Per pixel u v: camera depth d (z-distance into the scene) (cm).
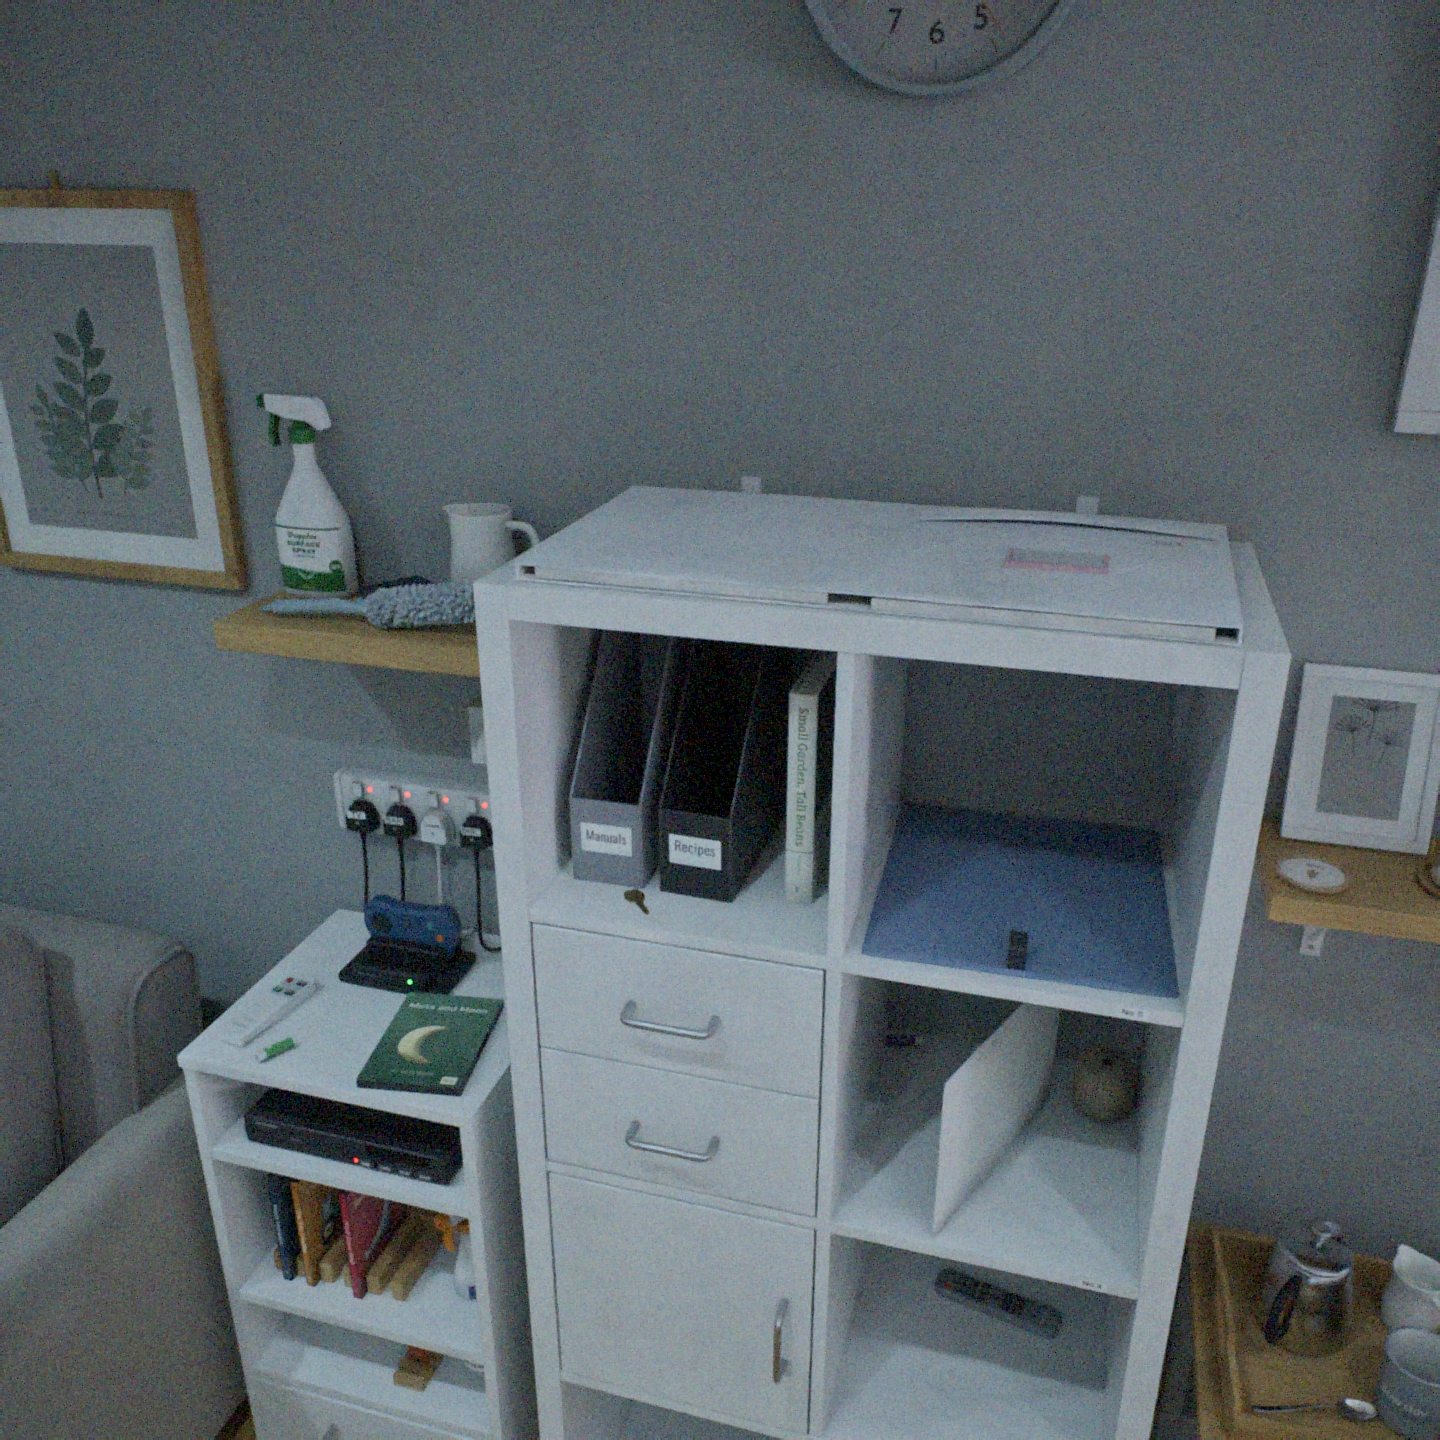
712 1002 137.3
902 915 137.8
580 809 142.2
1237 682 108.7
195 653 191.5
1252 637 110.6
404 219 157.0
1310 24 123.4
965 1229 143.0
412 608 155.7
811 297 146.4
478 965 184.7
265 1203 185.3
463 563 160.7
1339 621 142.9
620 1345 161.5
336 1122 169.1
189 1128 180.9
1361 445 135.7
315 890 202.1
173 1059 189.1
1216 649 108.2
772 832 155.4
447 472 168.1
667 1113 145.0
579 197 149.8
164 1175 174.9
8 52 164.0
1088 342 139.7
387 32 149.2
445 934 180.3
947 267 141.0
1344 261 129.9
